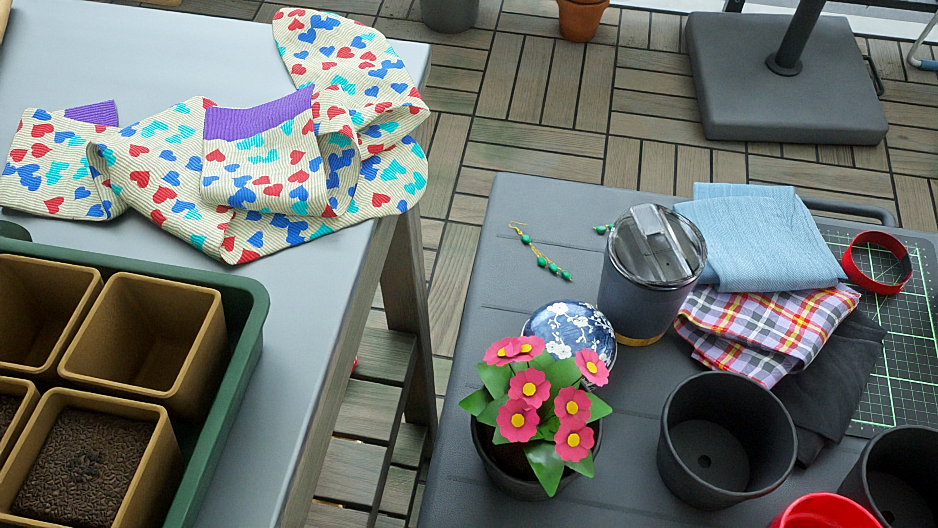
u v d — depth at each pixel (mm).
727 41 1689
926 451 591
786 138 1572
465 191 1510
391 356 815
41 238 455
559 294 735
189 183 468
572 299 681
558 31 1798
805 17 1515
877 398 672
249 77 538
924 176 1542
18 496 315
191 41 560
